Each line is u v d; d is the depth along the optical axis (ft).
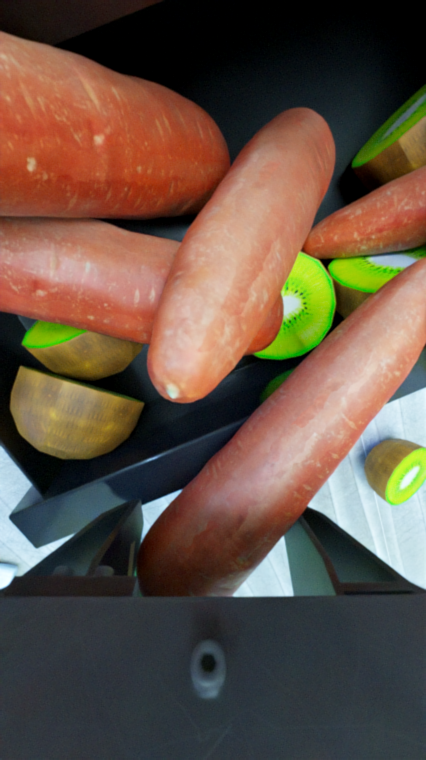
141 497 0.387
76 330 0.362
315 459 0.263
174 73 0.415
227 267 0.171
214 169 0.353
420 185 0.344
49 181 0.189
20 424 0.344
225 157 0.372
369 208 0.377
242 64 0.422
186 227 0.485
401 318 0.258
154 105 0.254
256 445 0.280
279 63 0.428
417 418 0.797
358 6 0.417
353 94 0.454
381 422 0.783
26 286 0.244
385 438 0.805
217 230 0.183
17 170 0.168
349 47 0.433
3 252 0.227
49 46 0.189
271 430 0.278
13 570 0.745
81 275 0.251
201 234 0.185
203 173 0.335
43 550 0.768
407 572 1.033
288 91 0.441
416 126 0.346
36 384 0.331
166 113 0.265
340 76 0.444
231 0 0.396
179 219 0.480
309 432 0.262
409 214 0.355
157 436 0.420
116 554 0.273
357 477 0.839
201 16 0.397
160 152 0.261
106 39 0.392
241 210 0.195
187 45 0.406
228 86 0.429
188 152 0.297
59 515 0.378
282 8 0.406
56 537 0.390
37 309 0.261
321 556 0.239
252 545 0.273
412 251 0.408
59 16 0.189
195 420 0.421
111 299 0.270
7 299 0.249
